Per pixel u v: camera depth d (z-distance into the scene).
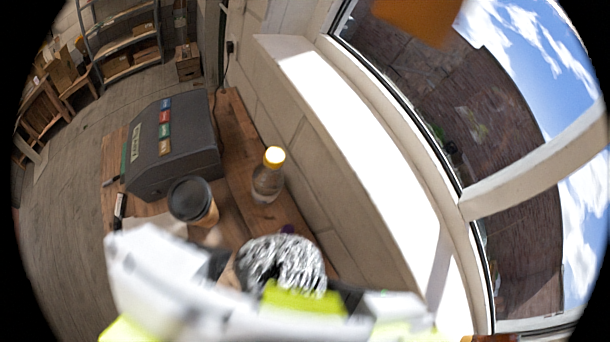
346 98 0.274
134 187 0.220
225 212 0.377
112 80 0.943
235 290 0.311
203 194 0.231
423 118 3.027
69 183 0.471
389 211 0.207
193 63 1.355
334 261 0.417
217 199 0.381
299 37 0.338
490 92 1.616
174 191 0.219
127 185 0.206
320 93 0.254
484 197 0.179
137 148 0.223
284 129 0.367
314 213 0.405
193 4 1.172
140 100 1.159
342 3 0.246
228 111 0.491
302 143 0.328
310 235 0.431
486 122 1.907
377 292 0.095
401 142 0.283
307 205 0.420
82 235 0.466
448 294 0.189
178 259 0.053
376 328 0.060
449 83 2.231
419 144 0.254
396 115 0.269
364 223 0.264
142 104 1.159
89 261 0.435
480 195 0.185
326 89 0.265
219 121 0.466
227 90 0.524
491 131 1.874
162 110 0.259
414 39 2.332
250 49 0.359
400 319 0.063
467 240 0.215
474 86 1.838
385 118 0.290
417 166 0.272
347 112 0.257
